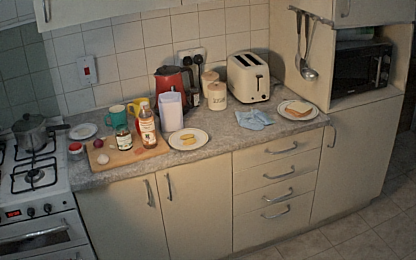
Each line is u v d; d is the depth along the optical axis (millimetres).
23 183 1456
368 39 1799
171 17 1822
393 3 1546
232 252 2096
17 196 1383
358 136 1898
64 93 1816
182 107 1789
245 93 1815
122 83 1907
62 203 1426
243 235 1949
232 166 1678
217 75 1901
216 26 1931
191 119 1762
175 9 1808
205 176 1648
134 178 1519
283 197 1839
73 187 1392
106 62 1820
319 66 1681
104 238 1624
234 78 1867
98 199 1507
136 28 1788
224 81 2109
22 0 1507
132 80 1919
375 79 1830
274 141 1691
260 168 1744
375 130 1932
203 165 1613
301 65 1810
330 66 1599
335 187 2040
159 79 1713
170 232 1746
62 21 1341
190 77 1821
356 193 2158
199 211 1742
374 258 2019
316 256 2100
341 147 1887
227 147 1561
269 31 2048
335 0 1432
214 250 1928
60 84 1785
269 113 1769
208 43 1965
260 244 2154
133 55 1853
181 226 1751
